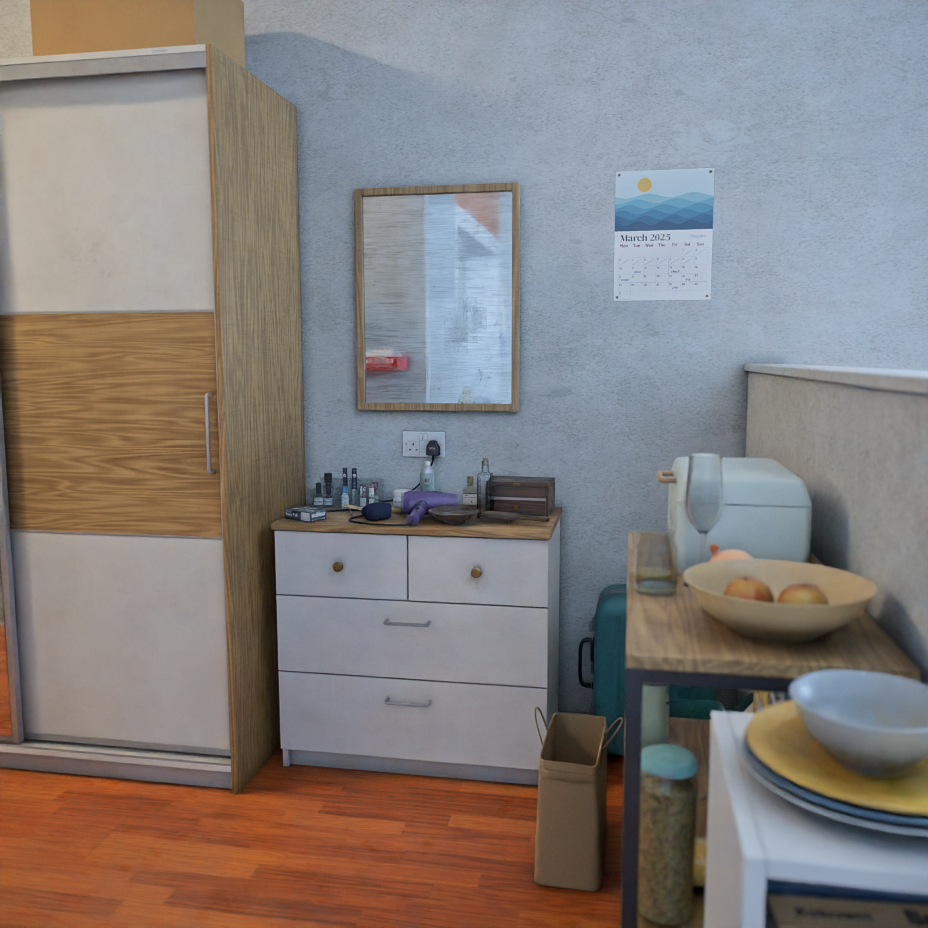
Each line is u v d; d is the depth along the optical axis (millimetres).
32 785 2651
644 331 2819
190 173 2444
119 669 2669
